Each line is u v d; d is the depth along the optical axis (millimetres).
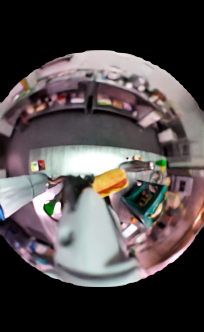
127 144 1437
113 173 134
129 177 473
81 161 402
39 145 1024
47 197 351
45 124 1025
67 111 1128
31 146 967
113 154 444
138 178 493
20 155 876
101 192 151
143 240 571
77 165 397
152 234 1252
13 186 84
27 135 905
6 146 608
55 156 366
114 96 1104
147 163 226
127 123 1452
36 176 245
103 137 1316
